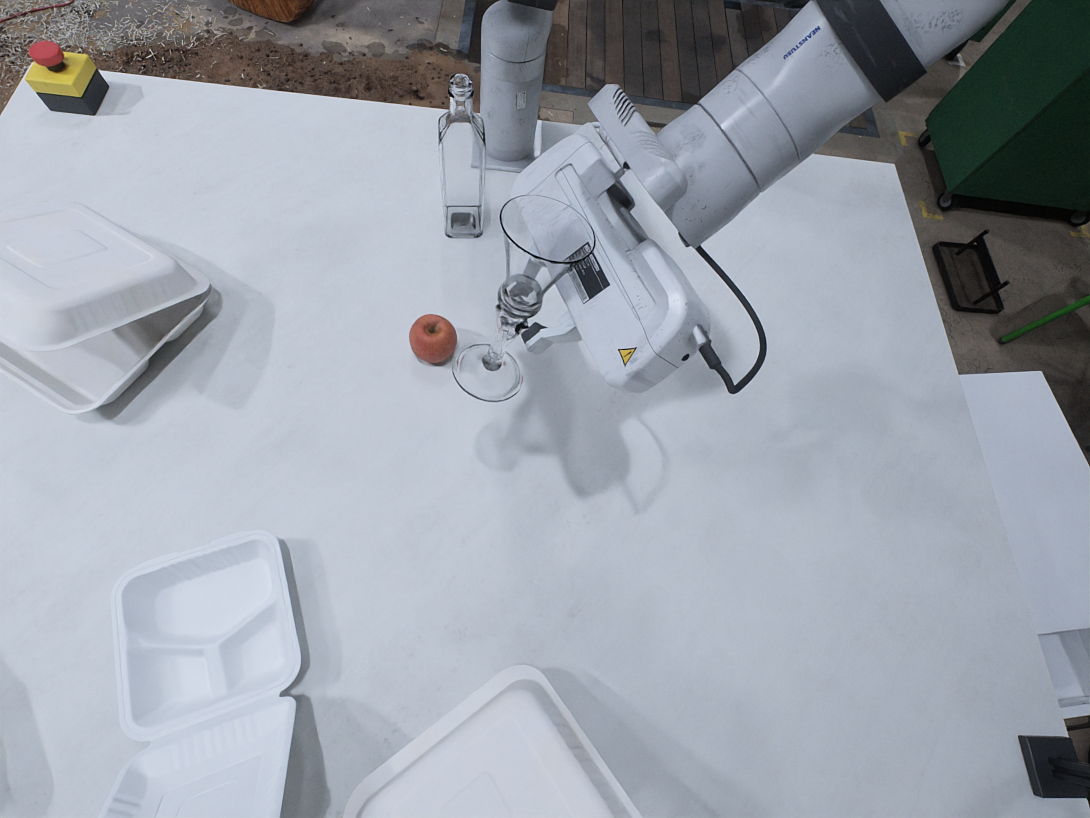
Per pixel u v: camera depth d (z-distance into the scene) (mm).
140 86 866
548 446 705
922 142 2375
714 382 768
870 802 587
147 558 602
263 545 596
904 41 260
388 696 576
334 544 630
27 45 2064
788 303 837
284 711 520
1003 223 2280
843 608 665
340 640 592
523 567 643
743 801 574
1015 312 2095
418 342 686
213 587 597
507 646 608
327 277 766
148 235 761
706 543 678
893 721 621
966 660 656
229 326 721
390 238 803
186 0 2268
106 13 2188
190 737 505
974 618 677
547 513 671
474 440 697
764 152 305
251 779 476
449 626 610
